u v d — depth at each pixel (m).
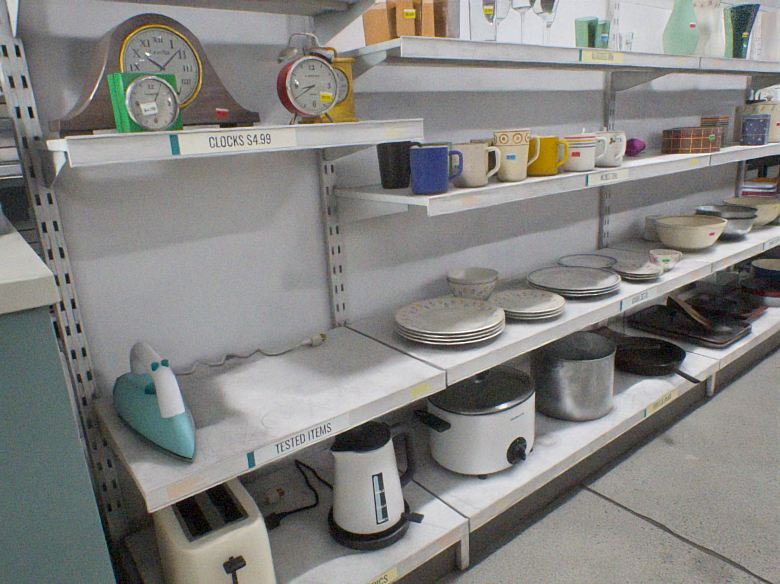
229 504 1.059
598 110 2.030
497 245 1.832
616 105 2.093
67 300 1.076
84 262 1.099
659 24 2.168
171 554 0.936
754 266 2.665
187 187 1.194
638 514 1.429
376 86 1.434
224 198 1.247
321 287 1.448
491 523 1.331
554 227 2.000
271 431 0.980
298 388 1.137
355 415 1.048
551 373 1.582
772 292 2.387
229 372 1.228
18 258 0.646
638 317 2.331
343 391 1.114
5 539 0.594
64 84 1.023
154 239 1.172
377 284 1.558
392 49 1.116
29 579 0.616
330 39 1.233
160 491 0.842
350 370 1.208
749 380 2.094
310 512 1.275
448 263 1.711
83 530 0.642
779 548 1.287
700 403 1.950
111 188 1.104
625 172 1.523
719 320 2.231
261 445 0.933
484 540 1.327
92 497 0.642
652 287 1.653
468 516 1.234
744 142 2.176
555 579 1.240
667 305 2.221
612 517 1.422
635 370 1.846
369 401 1.064
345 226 1.458
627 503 1.470
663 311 2.392
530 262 1.954
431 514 1.247
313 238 1.406
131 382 1.024
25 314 0.567
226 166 1.237
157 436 0.933
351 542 1.150
